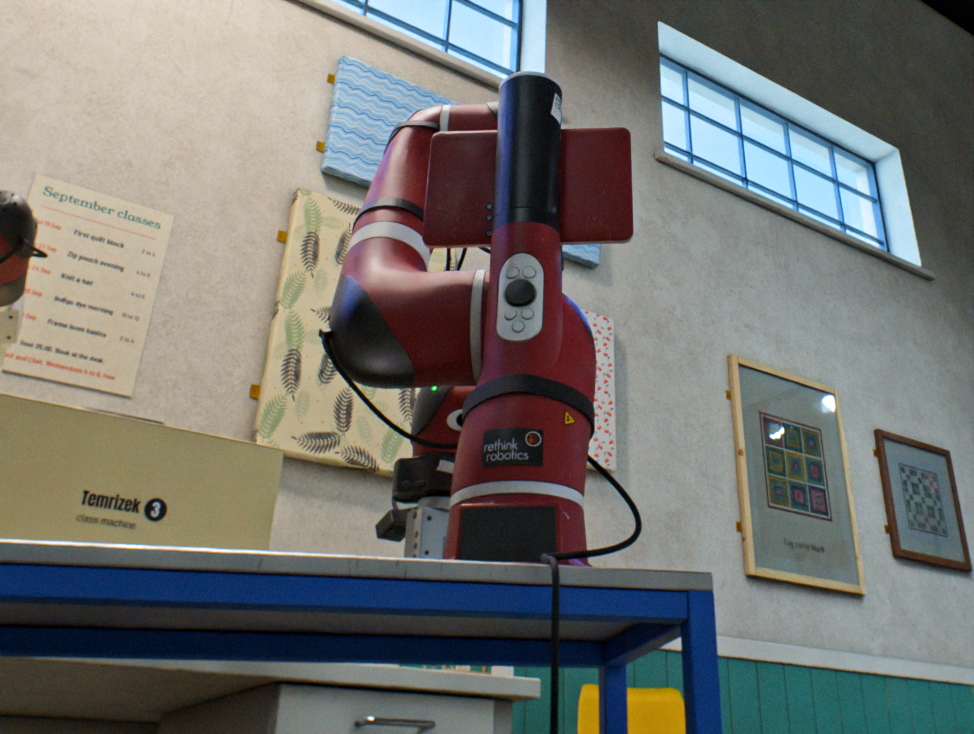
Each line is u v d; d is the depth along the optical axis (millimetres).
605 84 3695
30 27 2440
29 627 1024
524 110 1332
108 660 1386
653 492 3028
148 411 2236
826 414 3662
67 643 1026
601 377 3046
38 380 2127
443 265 2858
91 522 1583
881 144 4815
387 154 1527
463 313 1240
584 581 945
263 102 2758
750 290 3712
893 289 4309
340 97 2883
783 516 3307
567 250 3180
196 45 2703
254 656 1067
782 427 3486
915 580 3600
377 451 2496
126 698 1637
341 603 879
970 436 4201
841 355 3887
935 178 4962
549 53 3575
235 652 1064
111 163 2422
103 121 2454
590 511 2857
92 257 2299
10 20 2416
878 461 3750
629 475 2998
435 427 1564
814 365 3759
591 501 2874
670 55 4247
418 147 1546
